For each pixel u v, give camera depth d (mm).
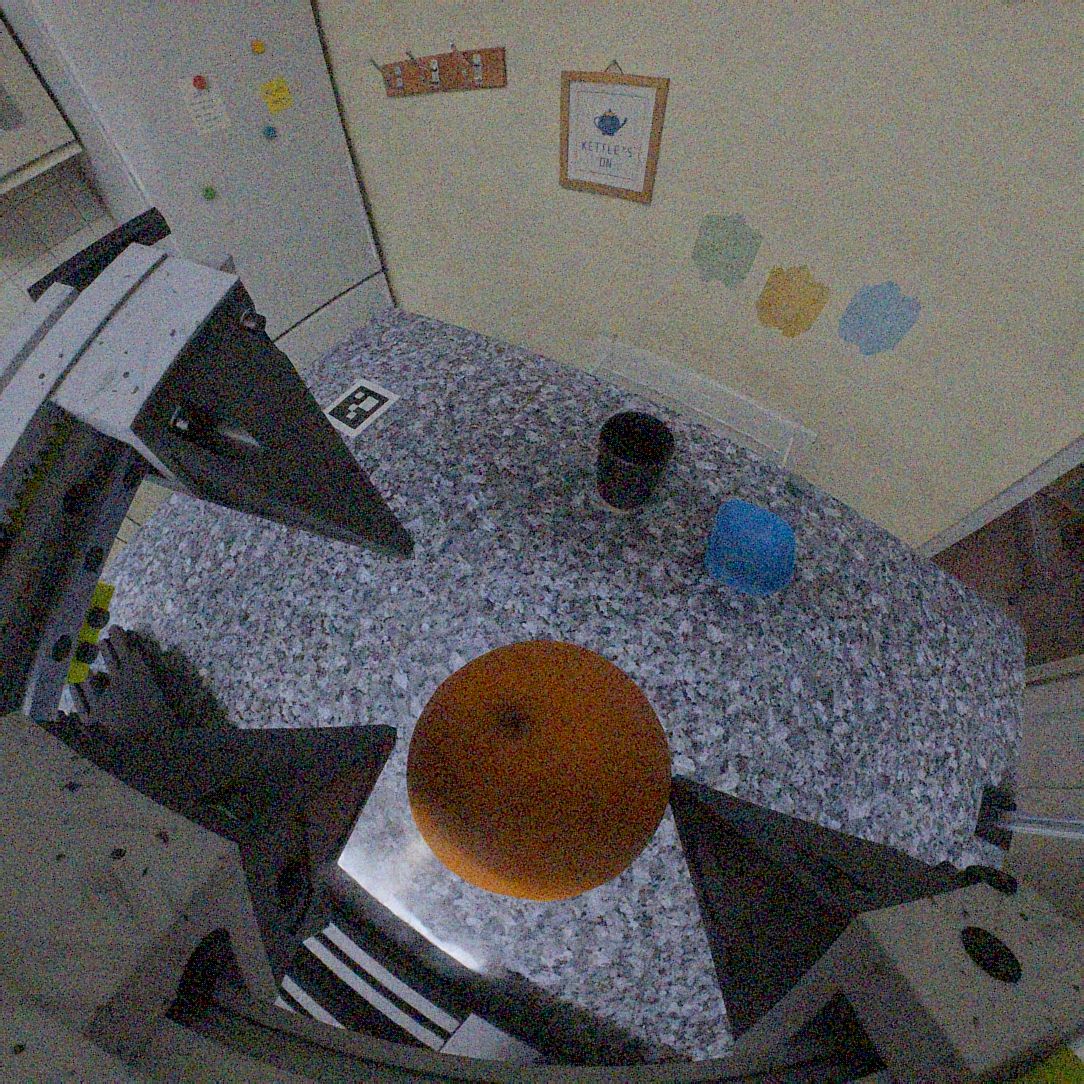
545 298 994
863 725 327
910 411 624
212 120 490
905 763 302
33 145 337
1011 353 408
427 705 90
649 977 233
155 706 298
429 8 433
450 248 1004
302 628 389
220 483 67
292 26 457
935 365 526
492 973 238
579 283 897
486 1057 174
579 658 90
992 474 568
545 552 429
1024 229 281
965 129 249
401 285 1250
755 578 404
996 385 461
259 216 732
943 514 718
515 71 507
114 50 269
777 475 477
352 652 378
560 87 507
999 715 309
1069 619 1185
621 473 368
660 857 286
